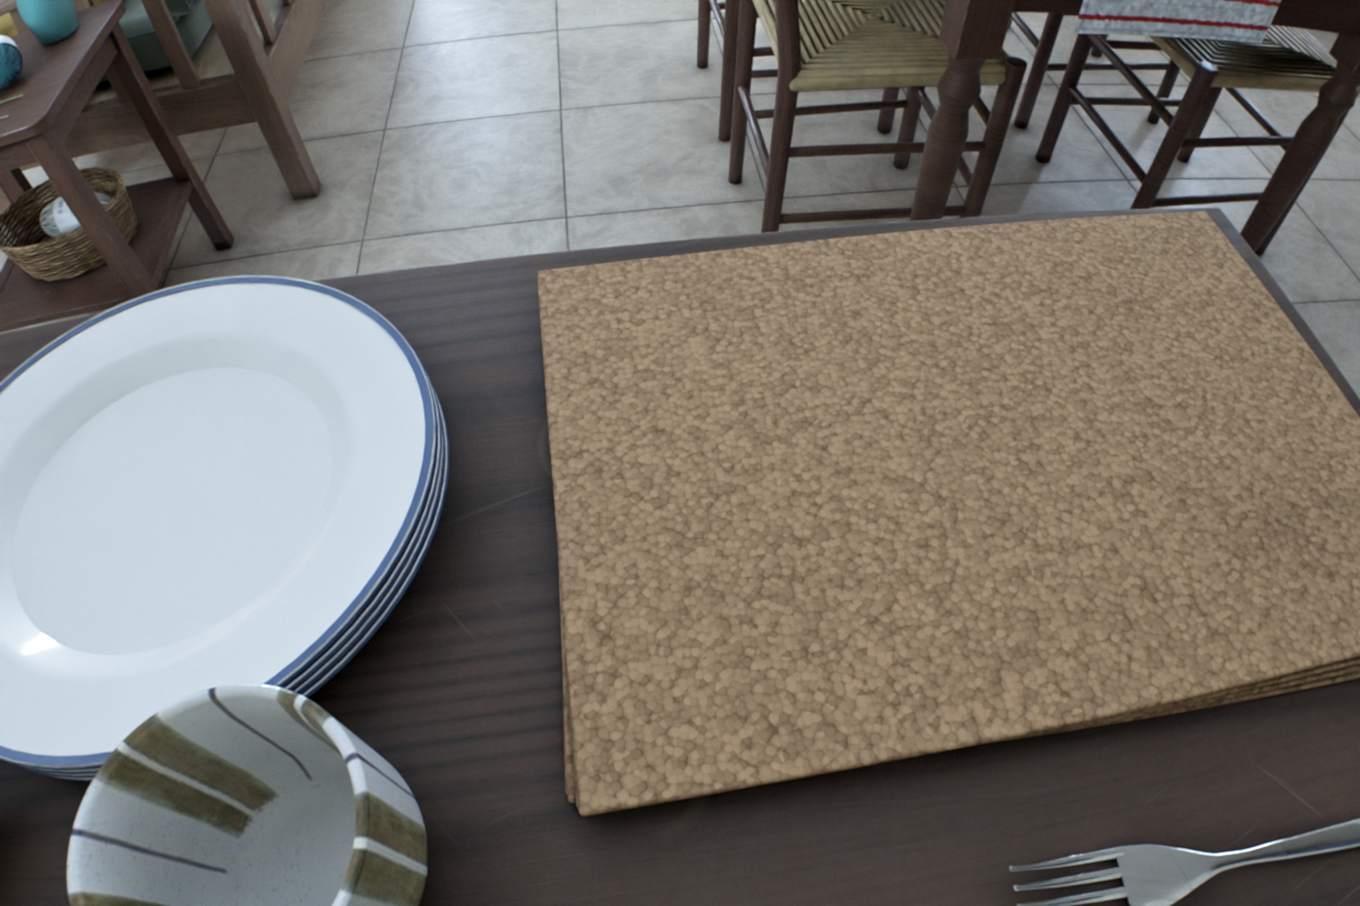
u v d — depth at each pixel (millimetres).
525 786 283
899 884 267
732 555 317
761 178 1772
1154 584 312
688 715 282
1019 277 408
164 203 1442
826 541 321
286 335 358
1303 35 1377
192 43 1474
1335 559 319
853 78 1204
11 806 270
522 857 270
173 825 231
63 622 290
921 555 318
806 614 304
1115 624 303
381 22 2200
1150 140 1910
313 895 254
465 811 278
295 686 271
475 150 1825
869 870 269
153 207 1436
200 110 1512
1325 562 319
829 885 267
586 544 319
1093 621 303
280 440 339
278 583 294
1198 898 263
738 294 398
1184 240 430
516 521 343
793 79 1195
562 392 362
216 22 1356
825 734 279
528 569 330
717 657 294
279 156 1626
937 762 290
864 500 332
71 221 1334
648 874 268
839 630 300
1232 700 299
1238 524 328
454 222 1680
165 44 1381
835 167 1798
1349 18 1015
